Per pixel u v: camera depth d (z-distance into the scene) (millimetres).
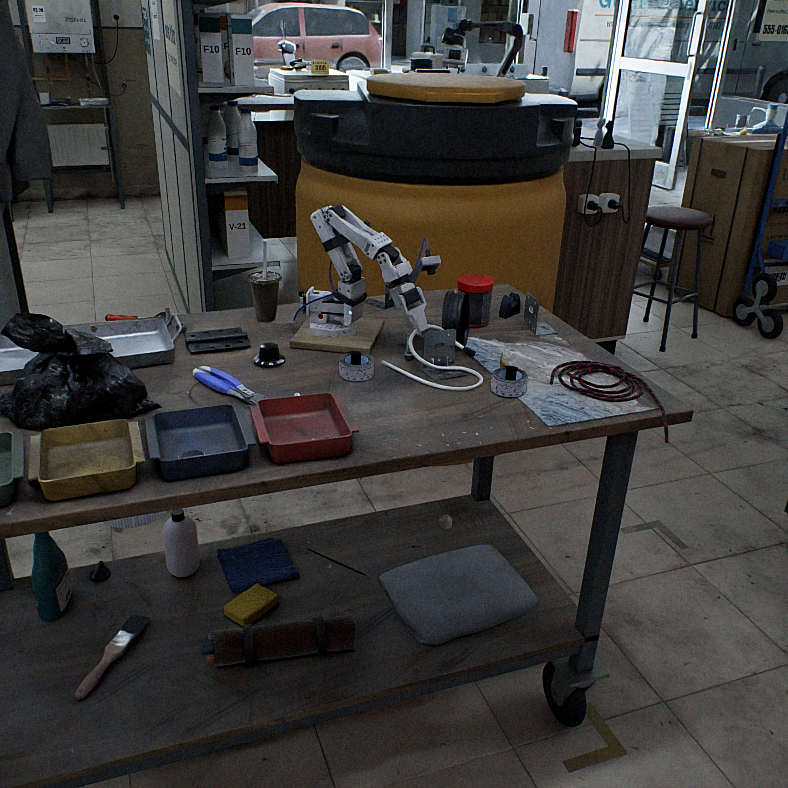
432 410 1337
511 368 1415
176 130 3209
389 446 1226
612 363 1533
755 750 1767
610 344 3698
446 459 1228
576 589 2236
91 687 1481
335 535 1937
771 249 4009
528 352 1563
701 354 3776
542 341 1616
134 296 4274
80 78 5879
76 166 6126
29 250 4967
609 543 1548
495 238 2470
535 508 2593
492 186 2413
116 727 1415
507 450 1263
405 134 2308
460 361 1521
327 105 2538
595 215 3340
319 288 2695
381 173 2389
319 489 2652
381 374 1459
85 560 2290
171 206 3952
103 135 5958
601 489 1514
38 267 4670
